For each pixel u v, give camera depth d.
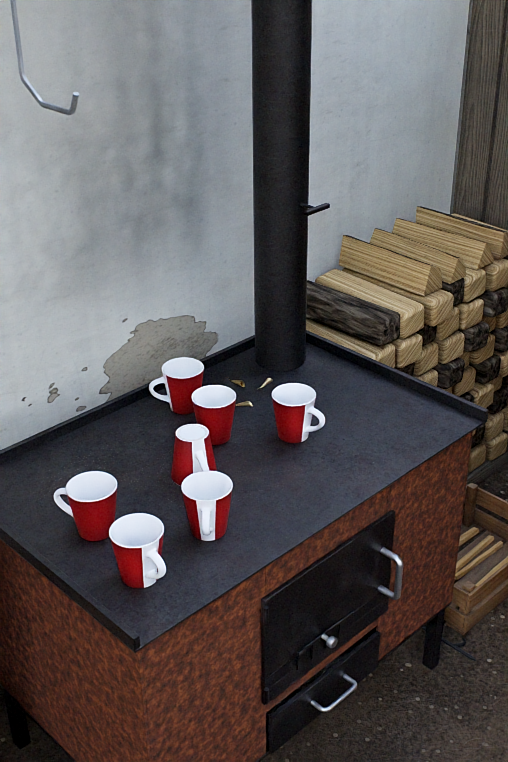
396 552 2.058
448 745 2.236
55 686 1.892
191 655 1.668
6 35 1.875
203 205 2.395
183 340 2.512
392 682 2.400
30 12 1.893
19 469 1.950
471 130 3.005
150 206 2.278
